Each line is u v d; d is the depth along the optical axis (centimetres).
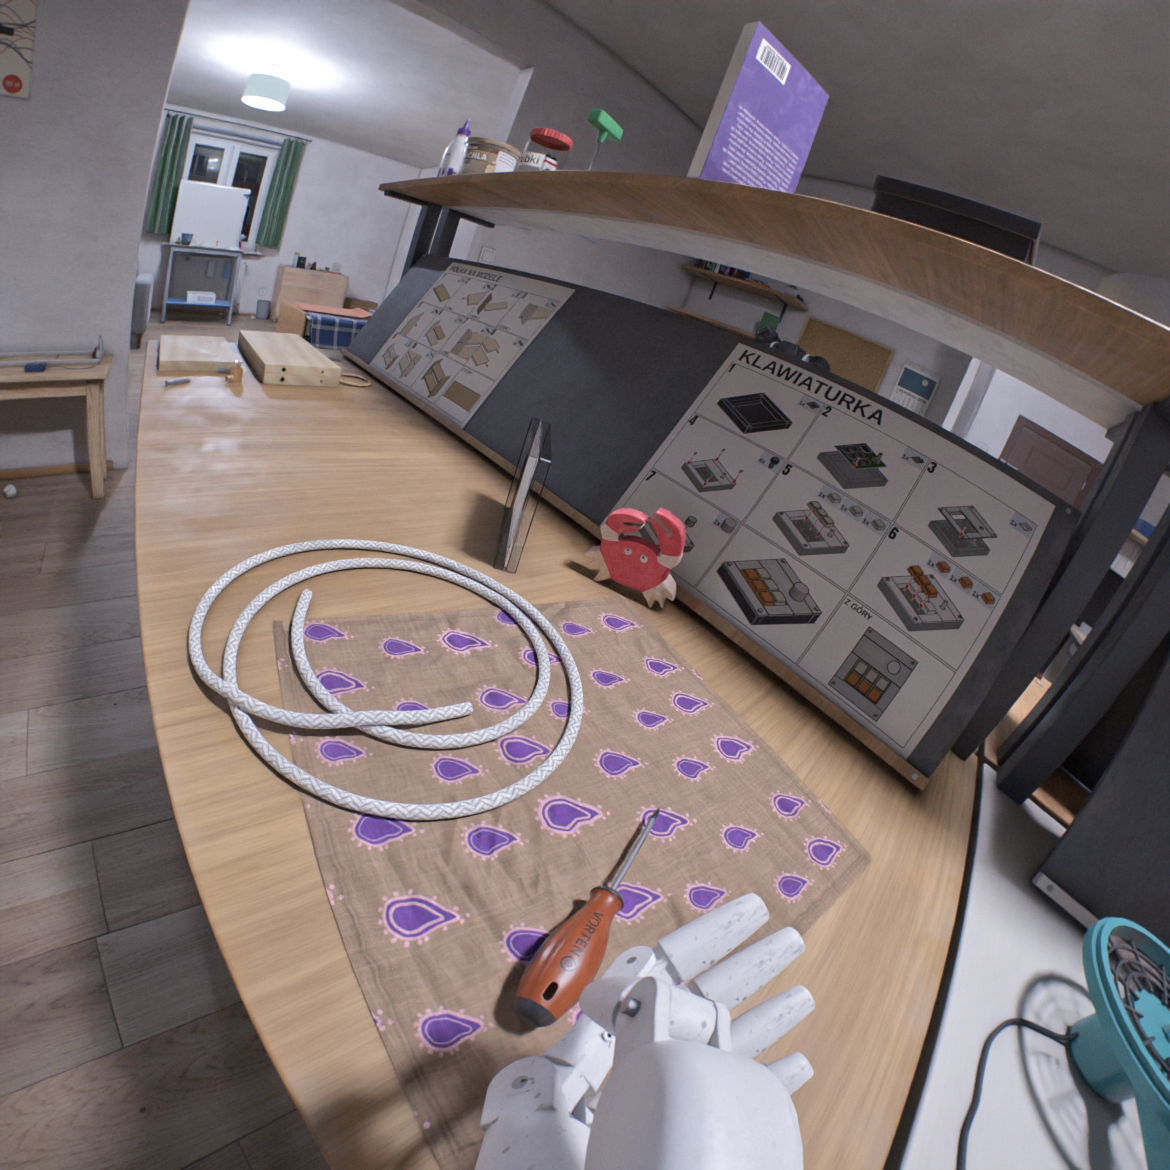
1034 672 37.6
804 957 21.2
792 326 287.6
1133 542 163.2
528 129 192.3
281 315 378.6
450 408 81.2
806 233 43.5
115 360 138.4
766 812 30.6
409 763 26.0
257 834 19.0
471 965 17.4
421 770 25.9
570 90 188.6
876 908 24.9
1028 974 20.5
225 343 85.9
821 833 30.0
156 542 32.7
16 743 64.0
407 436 71.8
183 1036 42.9
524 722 31.3
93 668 88.6
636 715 35.8
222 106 334.4
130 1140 28.4
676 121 235.4
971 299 35.7
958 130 131.0
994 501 39.5
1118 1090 11.6
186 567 32.0
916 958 21.6
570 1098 6.9
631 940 20.6
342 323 355.5
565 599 46.8
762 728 39.0
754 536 51.3
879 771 38.0
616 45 175.6
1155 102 61.3
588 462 64.3
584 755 30.9
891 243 34.6
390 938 17.3
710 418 57.7
